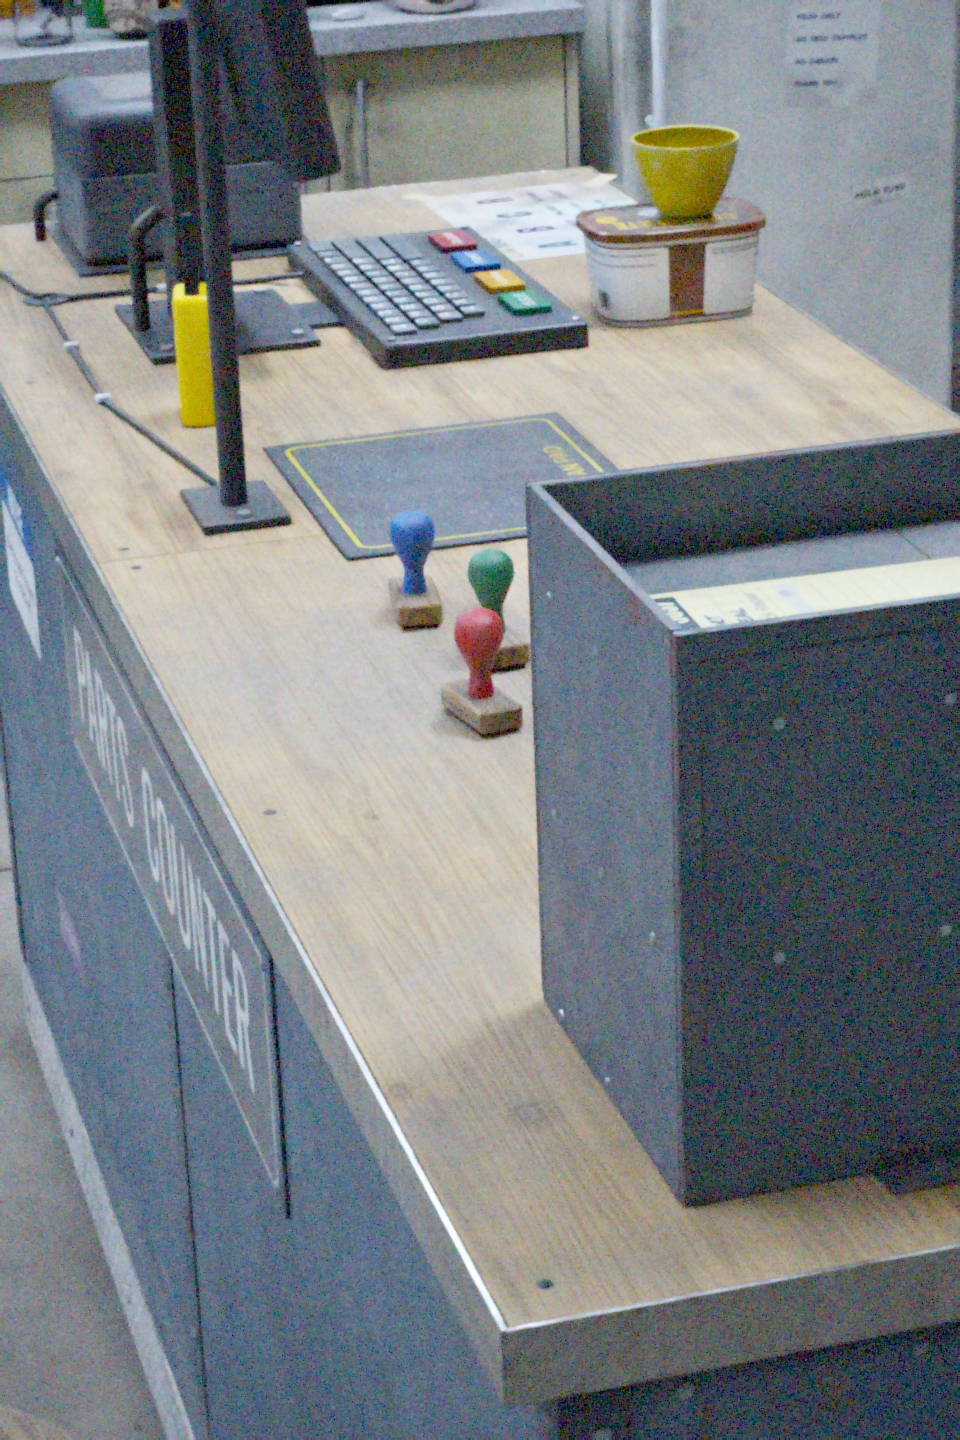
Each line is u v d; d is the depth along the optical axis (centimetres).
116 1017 302.5
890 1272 154.8
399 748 214.3
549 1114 168.6
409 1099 170.6
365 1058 175.0
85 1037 329.7
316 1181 211.4
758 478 172.0
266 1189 231.6
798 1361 158.1
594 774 164.0
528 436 274.9
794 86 499.8
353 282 314.0
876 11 499.1
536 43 488.7
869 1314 155.3
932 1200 159.3
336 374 295.3
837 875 154.9
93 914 308.8
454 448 272.6
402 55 483.8
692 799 151.1
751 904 154.2
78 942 323.7
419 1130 167.5
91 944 313.7
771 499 172.6
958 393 595.0
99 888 301.6
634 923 160.7
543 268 327.5
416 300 308.8
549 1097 170.2
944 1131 162.0
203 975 244.3
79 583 284.7
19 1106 367.6
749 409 280.8
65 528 262.6
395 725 217.9
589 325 307.4
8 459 325.4
